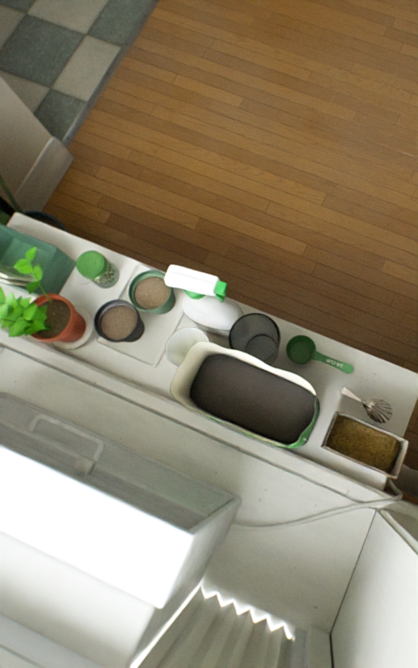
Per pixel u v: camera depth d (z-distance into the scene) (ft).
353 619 2.034
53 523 1.548
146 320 2.973
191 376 2.265
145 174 6.028
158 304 2.799
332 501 2.550
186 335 2.700
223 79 6.372
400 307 5.547
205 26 6.595
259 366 2.299
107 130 6.197
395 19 6.584
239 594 2.443
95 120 6.238
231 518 2.397
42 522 1.549
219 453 2.619
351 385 2.868
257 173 6.011
